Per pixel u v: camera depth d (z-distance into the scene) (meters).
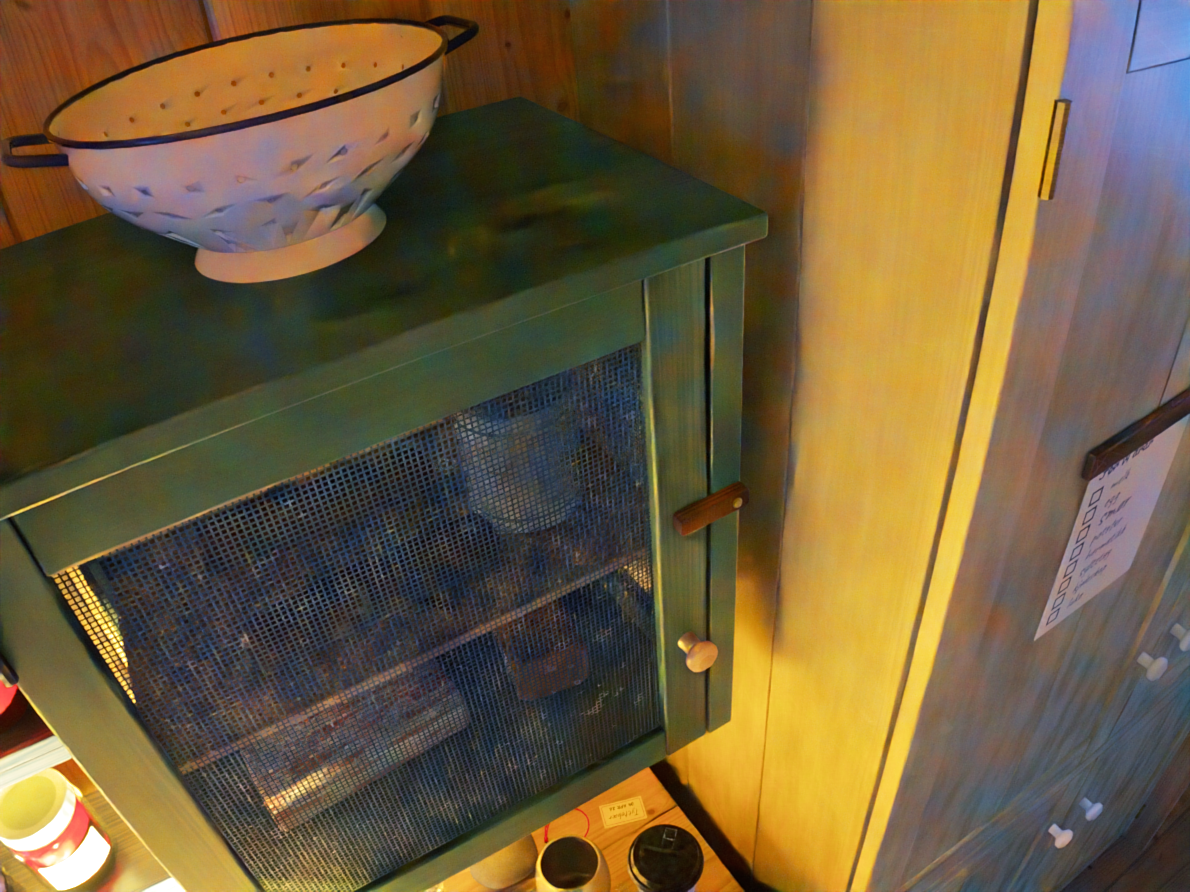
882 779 0.783
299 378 0.427
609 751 0.786
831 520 0.699
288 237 0.488
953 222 0.482
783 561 0.789
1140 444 0.668
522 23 0.737
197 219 0.441
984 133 0.440
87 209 0.628
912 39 0.455
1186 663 1.240
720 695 0.817
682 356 0.571
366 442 0.479
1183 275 0.584
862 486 0.648
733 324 0.580
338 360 0.434
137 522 0.429
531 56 0.757
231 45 0.578
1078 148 0.428
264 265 0.507
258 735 0.554
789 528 0.759
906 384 0.567
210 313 0.483
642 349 0.559
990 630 0.708
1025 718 0.903
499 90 0.758
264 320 0.470
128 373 0.438
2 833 0.732
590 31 0.732
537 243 0.518
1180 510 0.846
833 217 0.567
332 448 0.469
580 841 1.101
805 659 0.819
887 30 0.467
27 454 0.388
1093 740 1.127
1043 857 1.401
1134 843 1.917
